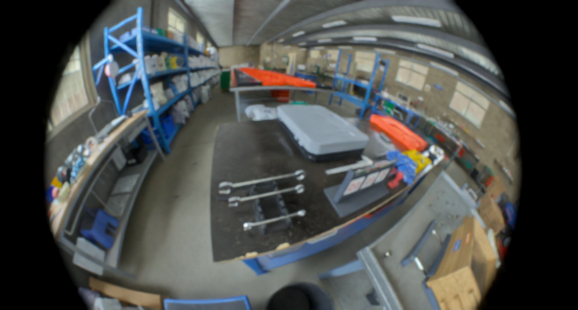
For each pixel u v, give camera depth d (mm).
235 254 217
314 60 7382
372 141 614
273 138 532
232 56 12524
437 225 365
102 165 668
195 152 1633
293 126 488
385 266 287
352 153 469
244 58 13193
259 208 262
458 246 152
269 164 414
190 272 643
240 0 2319
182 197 1099
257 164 410
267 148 477
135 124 833
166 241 758
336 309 542
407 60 3776
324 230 268
